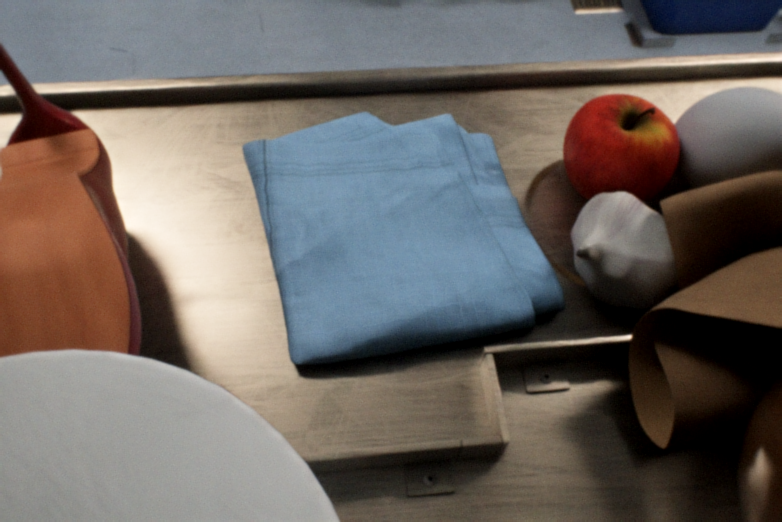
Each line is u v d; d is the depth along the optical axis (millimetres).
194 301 382
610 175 390
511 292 369
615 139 385
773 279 312
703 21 1851
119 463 102
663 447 328
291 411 351
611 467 343
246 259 397
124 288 225
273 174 409
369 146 428
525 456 344
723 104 388
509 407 357
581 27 1889
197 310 379
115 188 420
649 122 388
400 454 322
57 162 317
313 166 419
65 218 232
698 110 399
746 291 313
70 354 111
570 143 407
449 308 362
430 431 348
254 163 413
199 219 411
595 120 393
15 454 102
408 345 359
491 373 343
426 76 468
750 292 312
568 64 480
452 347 374
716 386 329
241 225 410
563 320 386
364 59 1783
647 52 1847
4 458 101
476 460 342
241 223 411
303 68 1756
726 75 497
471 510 329
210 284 388
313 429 346
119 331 220
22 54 1737
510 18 1896
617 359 374
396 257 381
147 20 1825
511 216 410
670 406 349
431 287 367
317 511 99
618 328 384
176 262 394
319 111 462
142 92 451
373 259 380
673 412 322
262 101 464
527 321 367
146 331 371
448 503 330
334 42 1812
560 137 459
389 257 381
